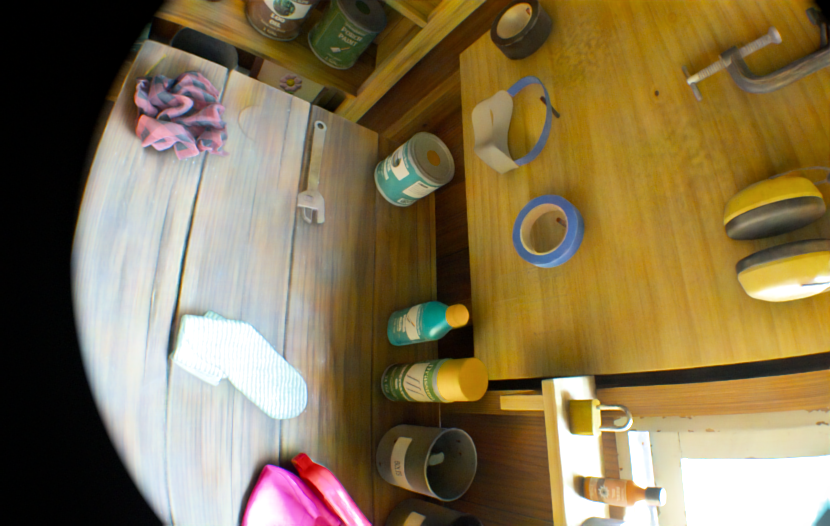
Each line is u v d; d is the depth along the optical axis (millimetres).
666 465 483
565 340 546
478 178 748
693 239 445
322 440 530
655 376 539
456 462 587
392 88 1332
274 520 439
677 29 499
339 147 682
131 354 380
